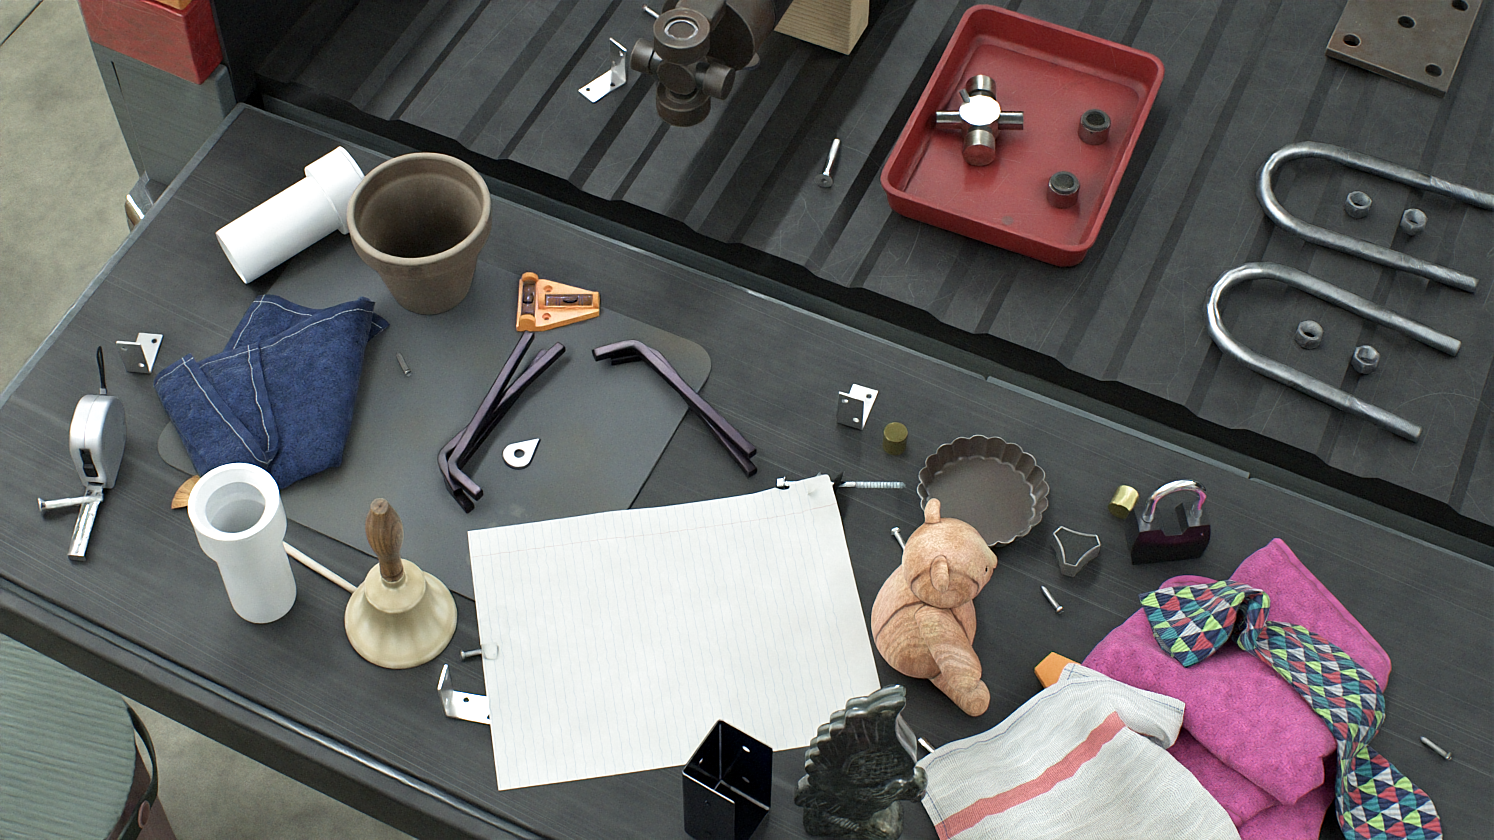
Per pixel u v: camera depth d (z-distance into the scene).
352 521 1.655
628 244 1.835
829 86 1.936
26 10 3.325
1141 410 1.738
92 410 1.652
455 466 1.655
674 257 1.878
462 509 1.660
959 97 1.915
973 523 1.645
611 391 1.726
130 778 2.145
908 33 1.970
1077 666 1.524
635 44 1.773
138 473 1.689
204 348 1.764
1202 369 1.732
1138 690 1.508
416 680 1.572
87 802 2.128
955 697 1.534
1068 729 1.496
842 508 1.657
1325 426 1.693
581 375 1.736
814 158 1.878
